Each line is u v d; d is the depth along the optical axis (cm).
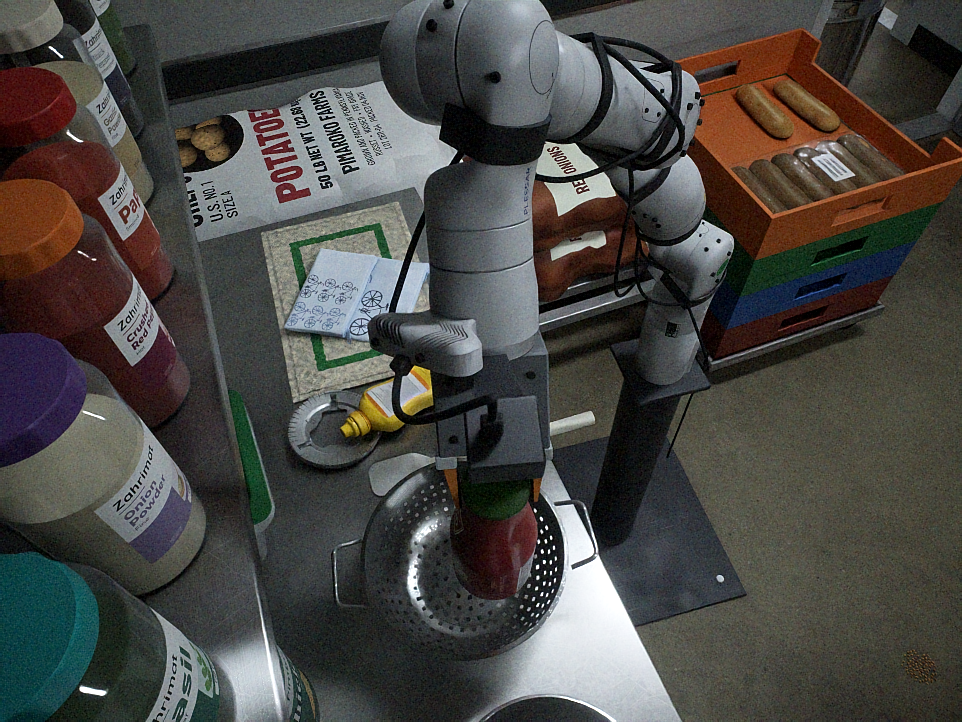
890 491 191.8
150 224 61.5
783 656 167.4
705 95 212.2
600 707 79.6
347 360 109.3
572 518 93.1
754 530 186.0
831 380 213.9
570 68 45.8
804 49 207.9
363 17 163.7
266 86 167.8
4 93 50.7
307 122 153.9
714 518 188.3
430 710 79.9
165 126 80.0
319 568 90.0
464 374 41.6
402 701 80.5
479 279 43.8
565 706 74.0
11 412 34.4
